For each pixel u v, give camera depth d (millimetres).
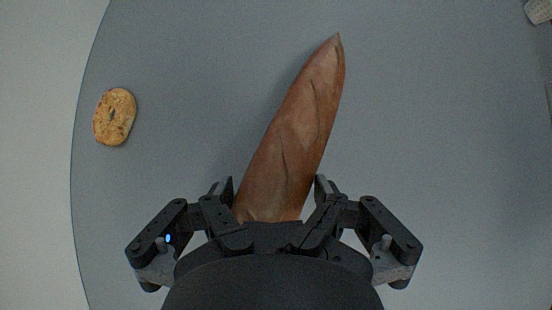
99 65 294
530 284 216
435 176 253
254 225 109
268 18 277
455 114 255
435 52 261
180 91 278
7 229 133
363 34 268
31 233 181
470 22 259
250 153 268
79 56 273
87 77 294
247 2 281
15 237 146
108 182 279
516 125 244
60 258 235
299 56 271
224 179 166
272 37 275
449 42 260
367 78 265
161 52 285
